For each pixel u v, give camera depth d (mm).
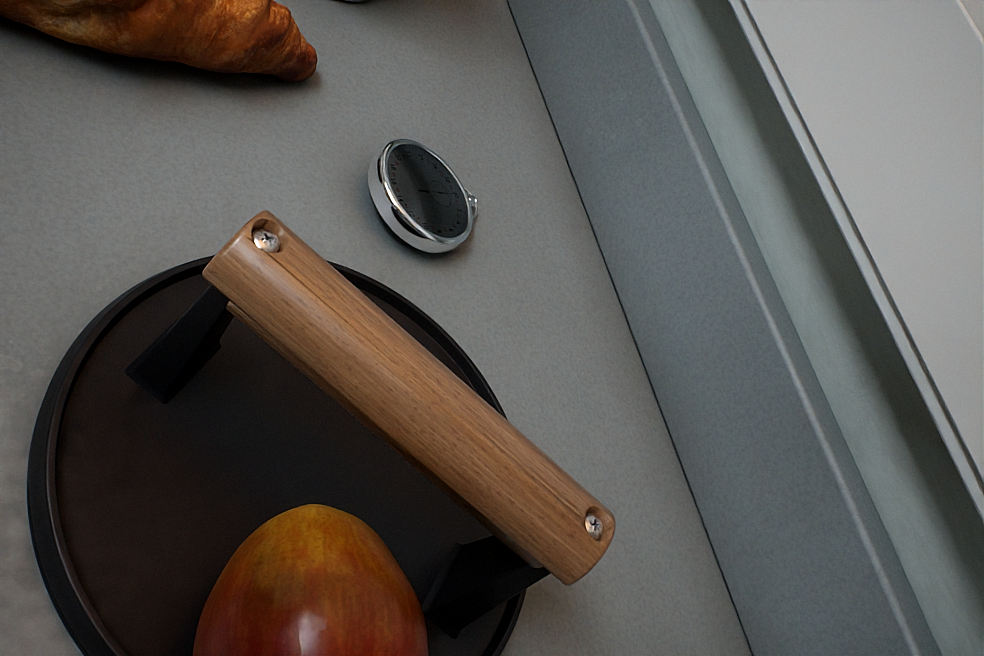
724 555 412
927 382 337
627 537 390
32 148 309
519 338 408
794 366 390
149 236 320
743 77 433
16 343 276
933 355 333
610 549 381
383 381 250
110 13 320
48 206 303
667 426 438
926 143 336
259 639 219
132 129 337
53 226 300
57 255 297
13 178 300
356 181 393
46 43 332
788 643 387
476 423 258
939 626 359
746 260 408
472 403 260
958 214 327
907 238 341
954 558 355
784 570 389
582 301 447
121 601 252
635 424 428
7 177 299
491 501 259
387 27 457
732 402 410
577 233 471
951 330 328
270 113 382
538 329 418
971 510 351
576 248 464
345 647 220
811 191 405
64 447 262
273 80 392
